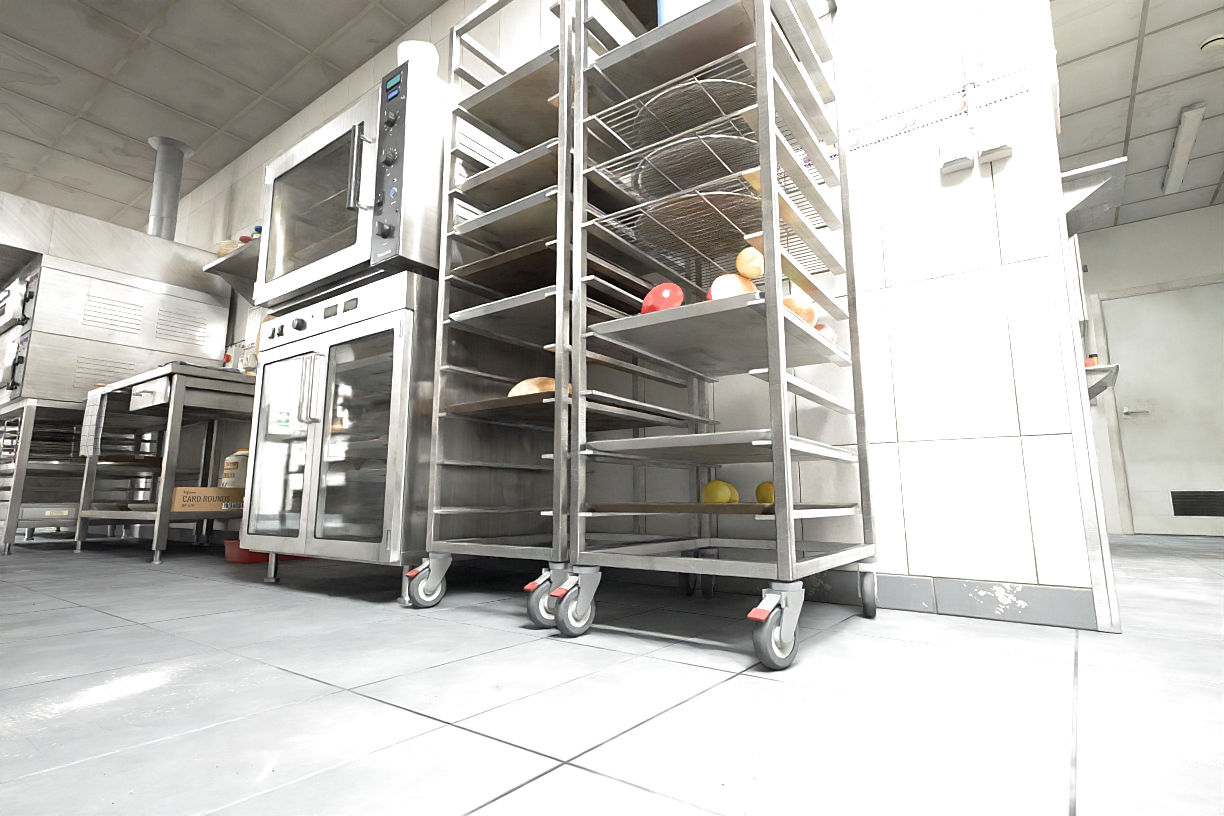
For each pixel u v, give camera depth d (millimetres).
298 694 855
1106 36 3349
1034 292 1426
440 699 829
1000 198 1494
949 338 1519
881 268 1638
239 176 4424
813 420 1694
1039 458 1379
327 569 2409
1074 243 3571
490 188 1693
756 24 1160
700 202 1278
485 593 1771
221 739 697
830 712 781
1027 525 1376
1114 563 2730
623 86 1466
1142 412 5288
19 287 3475
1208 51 3404
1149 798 567
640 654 1067
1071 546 1326
